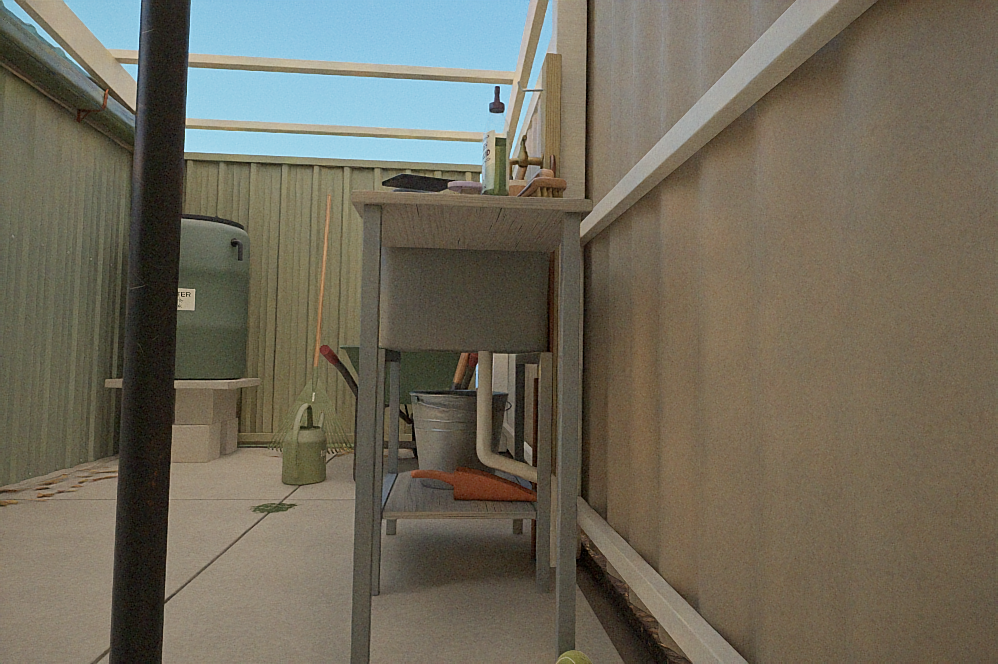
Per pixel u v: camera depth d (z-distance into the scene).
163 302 0.454
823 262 0.722
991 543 0.492
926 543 0.549
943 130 0.548
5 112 2.611
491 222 1.268
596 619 1.402
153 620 0.445
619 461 1.497
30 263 2.790
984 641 0.497
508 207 1.148
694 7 1.125
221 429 3.682
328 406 3.727
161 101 0.457
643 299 1.333
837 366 0.690
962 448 0.523
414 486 1.848
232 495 2.595
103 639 1.259
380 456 1.535
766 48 0.742
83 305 3.231
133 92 3.447
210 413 3.440
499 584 1.613
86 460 3.290
